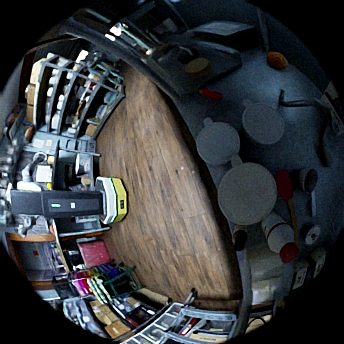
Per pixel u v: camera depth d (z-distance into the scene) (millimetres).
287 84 169
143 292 868
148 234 900
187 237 679
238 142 243
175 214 762
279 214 201
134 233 1022
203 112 398
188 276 601
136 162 1089
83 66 882
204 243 599
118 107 1649
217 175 348
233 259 457
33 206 351
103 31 279
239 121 312
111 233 1371
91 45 1894
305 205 142
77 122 1602
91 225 1477
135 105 1281
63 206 592
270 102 235
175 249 717
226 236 528
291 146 196
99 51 2416
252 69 258
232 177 230
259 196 186
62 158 1482
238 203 213
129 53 210
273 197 164
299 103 113
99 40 120
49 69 483
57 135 1468
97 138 2150
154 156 945
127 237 1100
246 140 297
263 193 181
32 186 411
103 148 1764
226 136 265
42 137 1131
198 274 561
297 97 153
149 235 891
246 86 287
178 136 821
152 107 1056
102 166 1691
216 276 480
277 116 174
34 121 792
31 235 446
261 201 181
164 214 819
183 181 756
